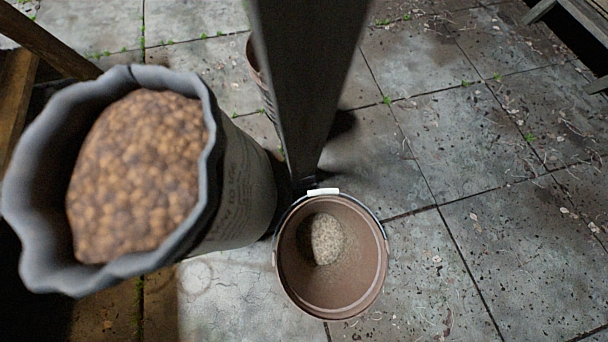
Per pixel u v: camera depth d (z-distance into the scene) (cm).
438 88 84.8
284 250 44.7
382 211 66.3
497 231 64.9
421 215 66.1
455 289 58.8
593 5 83.7
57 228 20.6
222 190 24.3
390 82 85.4
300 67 12.8
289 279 40.7
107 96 26.4
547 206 68.1
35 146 21.7
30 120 75.2
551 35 97.2
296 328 54.7
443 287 59.0
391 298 57.8
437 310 56.6
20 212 19.2
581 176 72.1
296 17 9.5
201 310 55.7
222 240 28.9
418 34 95.9
